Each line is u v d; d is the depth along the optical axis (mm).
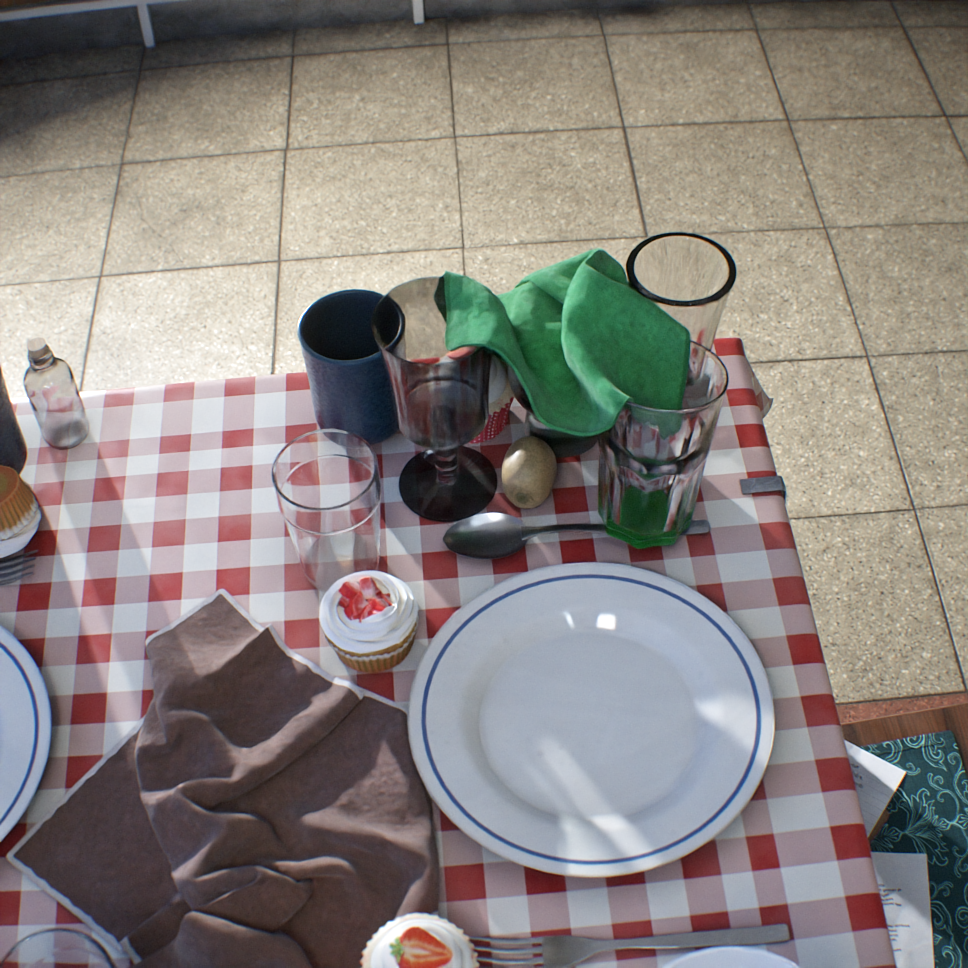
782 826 941
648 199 2512
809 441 2149
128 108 2749
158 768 974
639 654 1023
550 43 2828
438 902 902
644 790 955
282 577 1086
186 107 2739
